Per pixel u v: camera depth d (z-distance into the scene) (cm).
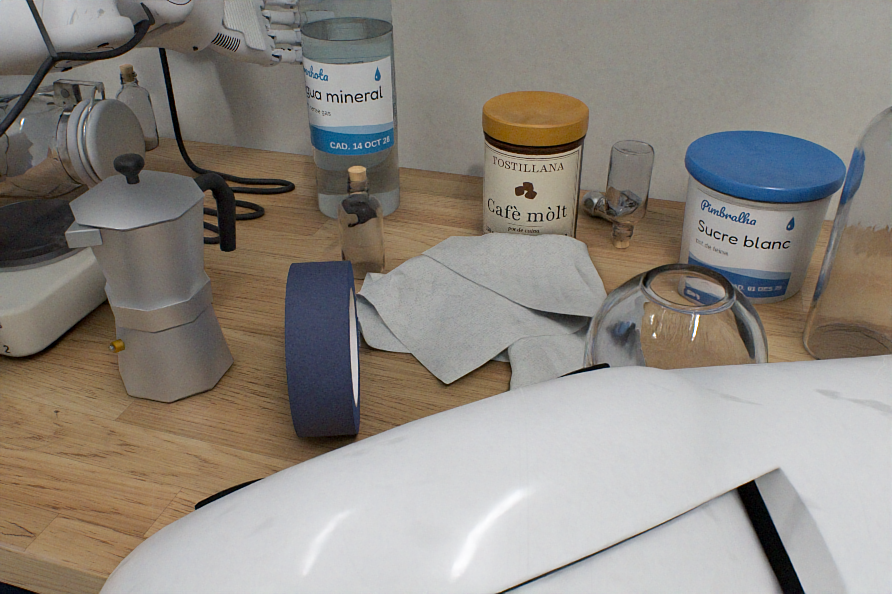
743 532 8.0
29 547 48.2
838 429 8.6
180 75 99.1
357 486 6.5
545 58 84.4
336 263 53.3
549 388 7.4
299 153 99.7
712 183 65.6
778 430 8.3
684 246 72.7
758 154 69.2
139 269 53.5
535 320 65.6
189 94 100.1
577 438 6.7
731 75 79.7
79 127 79.1
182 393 59.2
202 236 56.7
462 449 6.6
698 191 68.2
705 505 7.5
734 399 8.6
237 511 6.8
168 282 55.2
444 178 92.5
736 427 8.0
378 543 6.1
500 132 70.9
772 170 66.3
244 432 56.6
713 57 79.3
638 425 7.1
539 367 59.4
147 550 7.4
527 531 6.2
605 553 6.6
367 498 6.4
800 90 78.5
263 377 61.8
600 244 79.2
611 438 6.8
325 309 49.7
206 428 56.9
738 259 67.8
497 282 69.8
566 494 6.4
